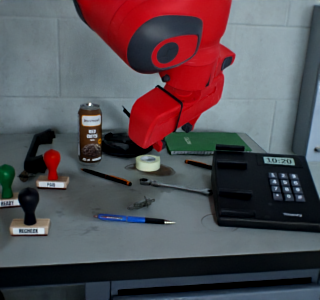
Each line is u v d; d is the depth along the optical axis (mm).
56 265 641
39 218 763
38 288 1371
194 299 717
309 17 1213
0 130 1182
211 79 683
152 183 907
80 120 958
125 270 662
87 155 979
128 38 546
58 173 948
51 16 1106
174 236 729
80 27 1125
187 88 670
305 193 816
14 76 1140
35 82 1154
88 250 678
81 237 712
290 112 1303
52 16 1106
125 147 1064
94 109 953
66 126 1208
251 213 755
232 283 912
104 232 730
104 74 1176
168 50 562
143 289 880
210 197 874
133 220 762
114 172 968
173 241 714
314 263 717
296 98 1291
